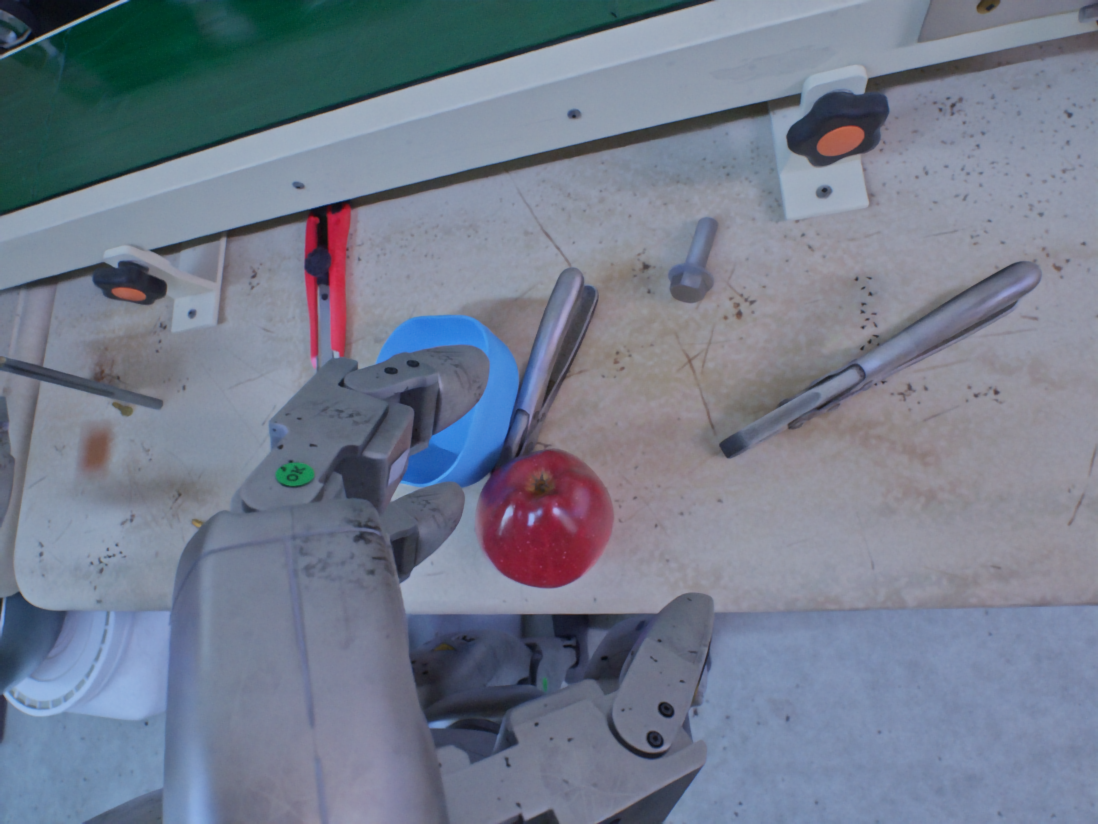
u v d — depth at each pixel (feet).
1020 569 0.920
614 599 1.105
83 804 5.008
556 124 1.029
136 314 1.665
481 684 2.220
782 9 0.836
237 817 0.250
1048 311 0.980
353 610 0.320
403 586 1.240
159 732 4.912
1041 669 3.211
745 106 1.225
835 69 0.912
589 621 4.025
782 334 1.108
